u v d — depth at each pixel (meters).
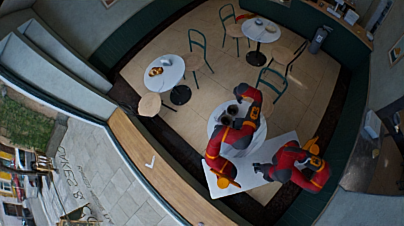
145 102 1.956
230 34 2.137
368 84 1.228
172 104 2.399
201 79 2.468
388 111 0.715
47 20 0.887
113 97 2.685
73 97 1.173
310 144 0.911
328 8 1.508
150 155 1.588
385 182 1.210
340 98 1.987
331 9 1.477
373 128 0.833
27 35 0.545
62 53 1.376
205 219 1.289
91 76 2.188
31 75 0.555
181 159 2.098
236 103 1.479
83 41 1.880
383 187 1.195
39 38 0.806
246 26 1.822
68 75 1.001
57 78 0.875
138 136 1.684
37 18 0.602
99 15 1.801
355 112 1.380
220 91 2.346
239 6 3.065
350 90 1.817
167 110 2.379
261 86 2.274
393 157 1.290
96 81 2.358
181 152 2.131
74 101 1.210
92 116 1.556
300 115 2.033
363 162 0.851
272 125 2.059
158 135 2.266
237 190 1.362
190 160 2.076
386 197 0.320
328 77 2.144
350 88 1.845
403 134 1.291
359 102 1.360
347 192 0.800
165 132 2.265
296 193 1.692
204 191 1.692
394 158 1.269
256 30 1.774
